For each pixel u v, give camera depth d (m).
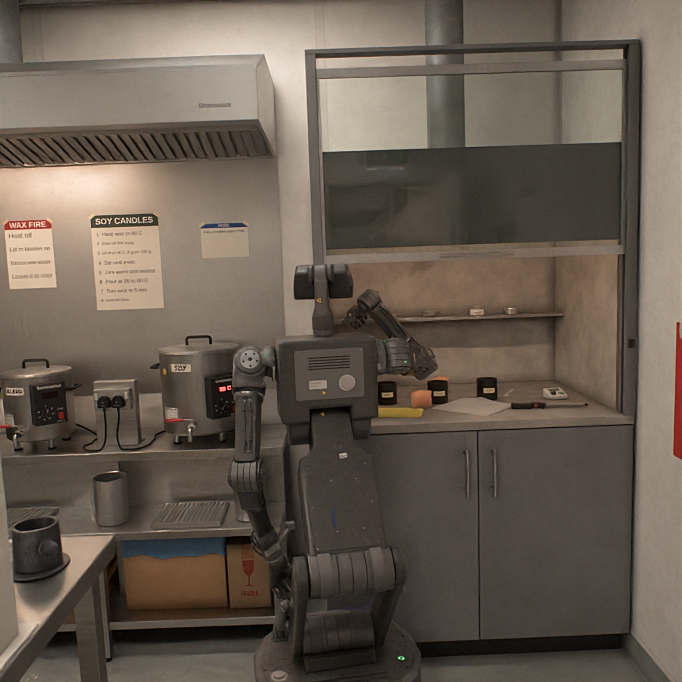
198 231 2.823
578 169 2.110
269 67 2.750
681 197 1.848
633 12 2.087
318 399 1.803
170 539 2.414
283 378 1.780
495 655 2.331
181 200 2.807
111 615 2.420
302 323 2.877
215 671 2.297
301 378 1.787
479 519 2.207
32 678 2.289
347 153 2.096
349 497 1.723
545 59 2.759
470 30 2.742
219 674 2.279
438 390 2.453
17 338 2.868
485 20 2.738
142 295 2.852
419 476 2.187
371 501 1.724
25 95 2.058
